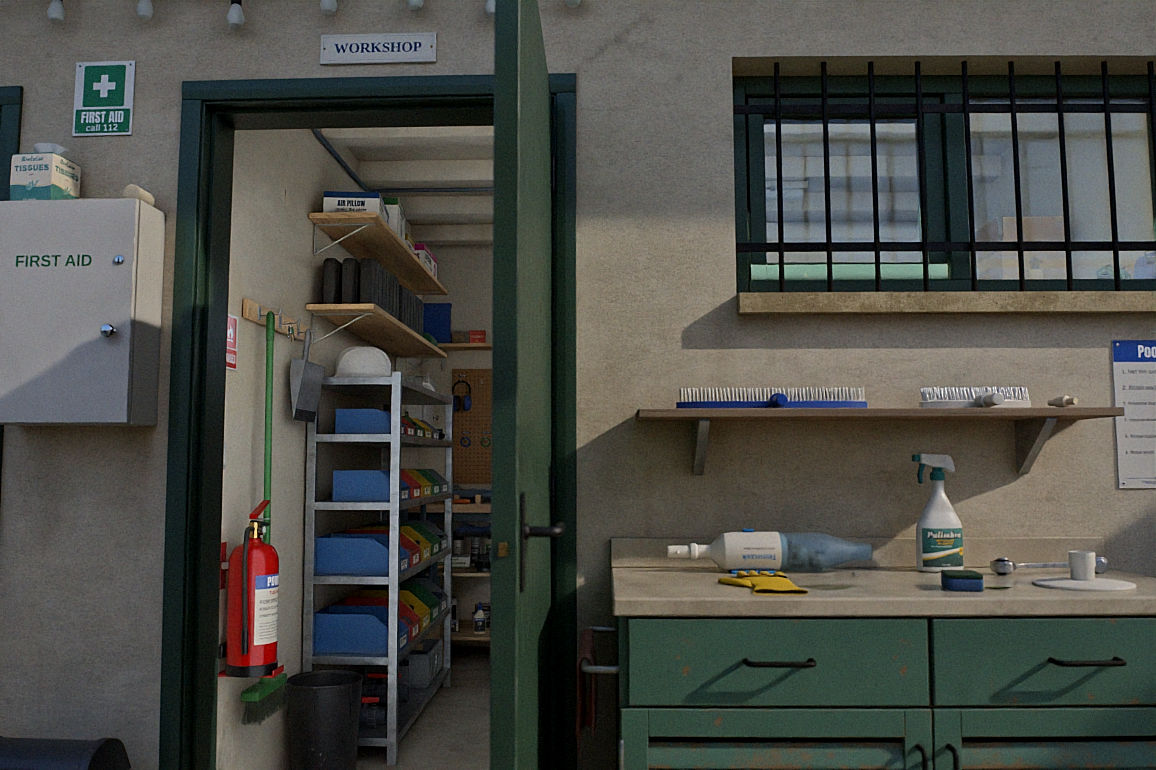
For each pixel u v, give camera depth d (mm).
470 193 4985
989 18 2356
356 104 2422
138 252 2243
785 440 2282
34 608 2309
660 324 2317
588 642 1991
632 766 1722
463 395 5917
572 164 2345
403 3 2412
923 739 1708
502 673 1377
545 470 2068
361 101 2402
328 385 3669
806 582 1959
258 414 3141
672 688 1734
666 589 1858
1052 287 2411
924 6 2364
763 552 2108
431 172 4425
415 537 4306
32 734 2282
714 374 2302
